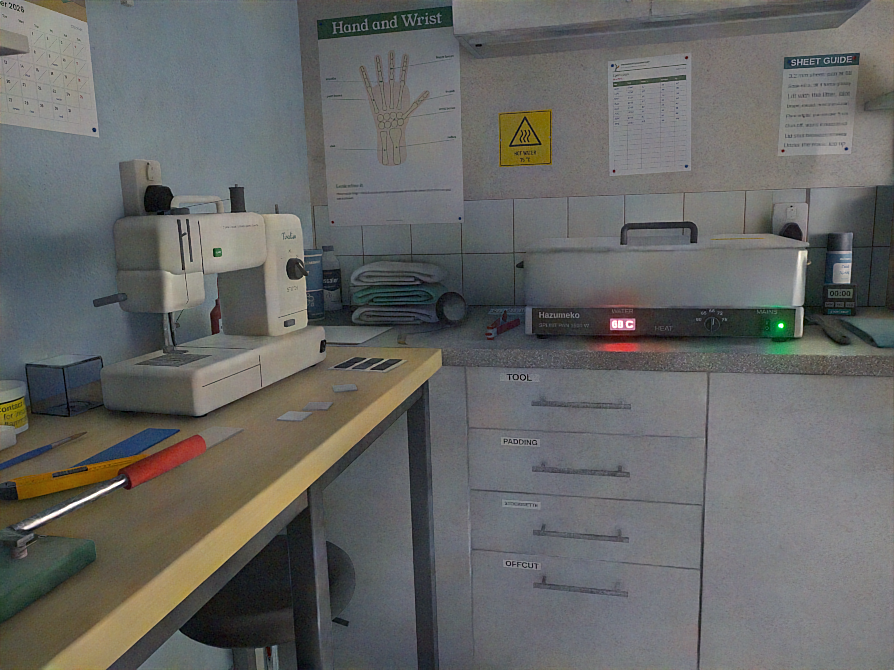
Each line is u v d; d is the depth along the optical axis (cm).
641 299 147.7
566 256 149.9
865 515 139.8
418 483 151.3
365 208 214.0
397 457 162.7
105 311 132.8
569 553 156.6
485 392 154.6
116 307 135.7
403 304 187.0
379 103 207.0
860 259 183.4
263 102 189.4
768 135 183.6
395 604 170.0
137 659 61.7
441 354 150.6
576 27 165.8
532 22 164.6
